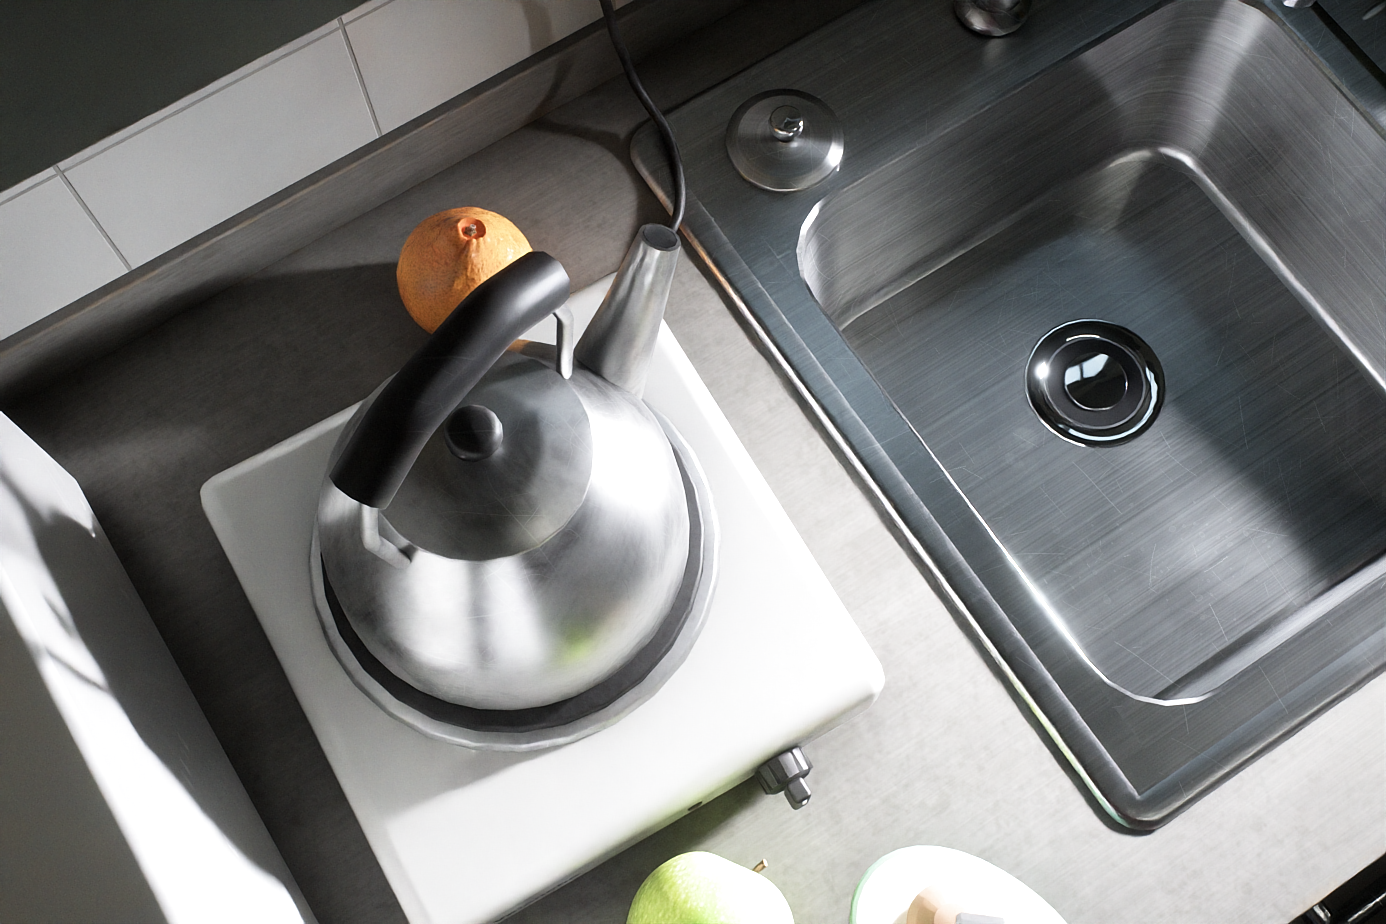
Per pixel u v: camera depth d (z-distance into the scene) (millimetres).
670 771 746
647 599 705
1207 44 1005
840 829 797
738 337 891
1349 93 941
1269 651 829
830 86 944
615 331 708
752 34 959
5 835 543
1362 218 981
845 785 805
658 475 706
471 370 571
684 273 905
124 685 660
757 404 877
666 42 950
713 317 895
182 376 884
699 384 817
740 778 767
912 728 815
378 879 790
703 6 940
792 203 917
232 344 891
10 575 583
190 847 604
